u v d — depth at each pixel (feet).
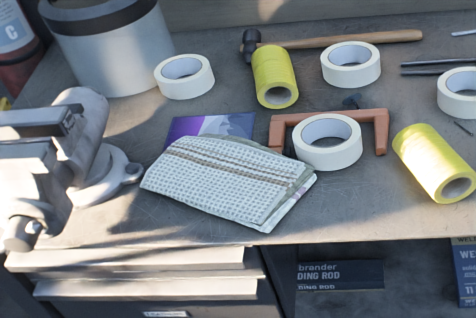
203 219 3.292
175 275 3.657
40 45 4.838
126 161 3.655
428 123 3.644
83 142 3.388
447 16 4.511
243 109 3.972
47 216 2.997
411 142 3.229
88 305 4.018
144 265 3.386
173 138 3.820
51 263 3.456
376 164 3.441
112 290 3.693
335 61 4.151
